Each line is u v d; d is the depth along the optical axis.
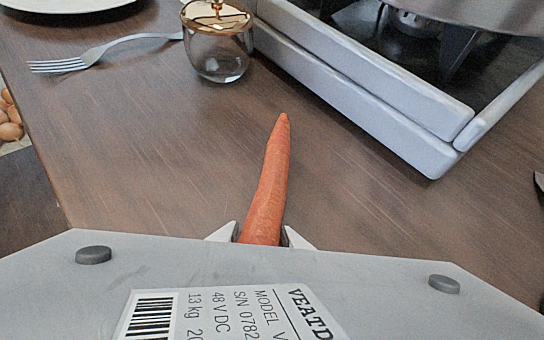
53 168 0.209
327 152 0.249
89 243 0.061
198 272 0.053
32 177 0.537
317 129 0.267
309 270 0.060
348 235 0.200
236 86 0.296
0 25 0.321
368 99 0.230
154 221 0.191
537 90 0.356
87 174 0.209
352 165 0.243
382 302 0.050
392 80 0.205
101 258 0.052
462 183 0.243
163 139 0.238
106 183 0.206
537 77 0.218
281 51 0.285
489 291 0.061
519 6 0.168
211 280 0.051
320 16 0.291
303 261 0.065
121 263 0.053
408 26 0.272
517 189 0.245
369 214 0.213
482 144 0.278
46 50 0.300
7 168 0.543
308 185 0.224
